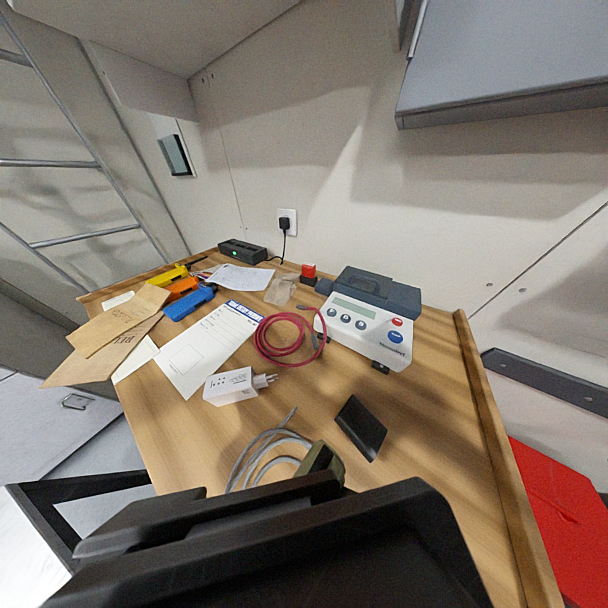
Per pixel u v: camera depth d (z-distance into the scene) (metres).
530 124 0.195
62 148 0.651
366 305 0.338
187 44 0.316
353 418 0.191
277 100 0.341
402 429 0.205
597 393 0.294
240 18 0.267
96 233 0.719
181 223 1.042
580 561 0.275
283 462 0.182
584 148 0.184
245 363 0.284
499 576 0.125
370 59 0.239
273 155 0.419
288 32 0.271
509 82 0.145
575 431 0.368
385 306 0.317
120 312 0.378
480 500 0.156
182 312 0.367
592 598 0.249
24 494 0.218
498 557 0.131
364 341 0.268
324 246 0.495
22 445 0.514
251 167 0.481
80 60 0.613
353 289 0.341
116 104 0.698
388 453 0.187
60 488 0.259
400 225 0.345
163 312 0.370
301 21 0.255
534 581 0.116
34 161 0.538
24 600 0.155
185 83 0.431
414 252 0.359
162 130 0.606
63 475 0.626
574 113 0.176
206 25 0.278
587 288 0.241
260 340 0.324
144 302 0.404
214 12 0.256
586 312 0.255
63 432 0.594
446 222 0.298
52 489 0.250
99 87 0.670
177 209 0.955
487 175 0.238
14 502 0.205
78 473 0.632
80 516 0.547
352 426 0.185
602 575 0.264
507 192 0.236
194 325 0.355
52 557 0.174
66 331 0.817
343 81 0.269
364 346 0.273
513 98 0.155
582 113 0.173
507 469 0.161
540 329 0.302
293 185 0.437
